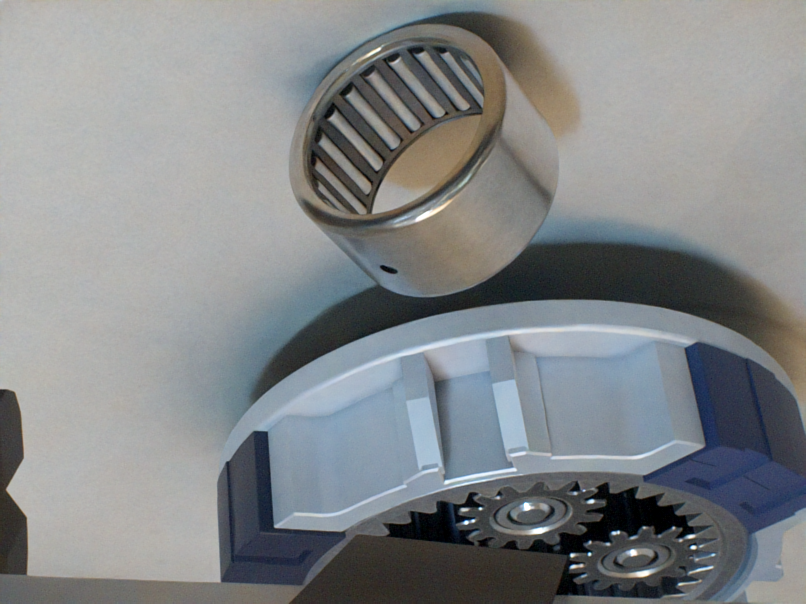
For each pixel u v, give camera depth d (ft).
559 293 0.931
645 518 0.909
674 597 0.977
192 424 1.023
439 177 0.839
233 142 0.807
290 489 0.857
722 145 0.833
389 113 0.777
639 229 0.886
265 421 0.885
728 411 0.830
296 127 0.752
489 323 0.831
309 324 0.941
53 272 0.885
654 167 0.844
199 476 1.077
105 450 1.042
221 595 0.218
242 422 0.908
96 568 1.176
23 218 0.846
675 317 0.849
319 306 0.927
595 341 0.839
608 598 0.220
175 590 0.220
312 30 0.748
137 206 0.843
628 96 0.798
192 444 1.043
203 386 0.988
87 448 1.038
